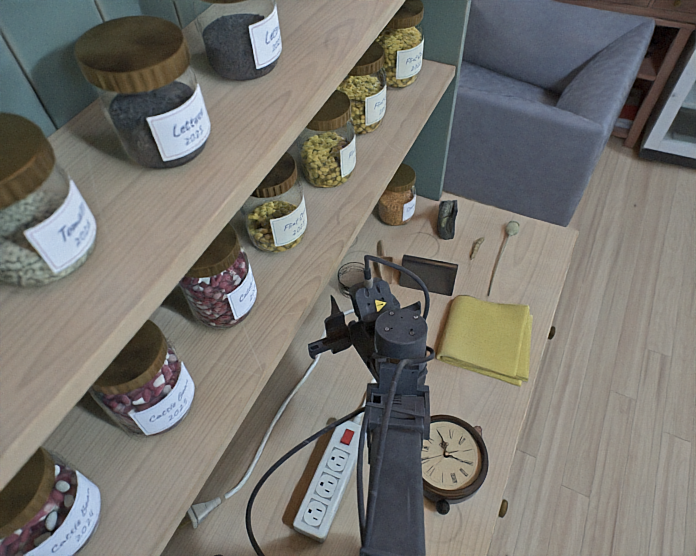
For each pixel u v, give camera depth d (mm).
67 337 362
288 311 682
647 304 2153
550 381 1964
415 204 1264
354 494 877
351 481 889
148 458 577
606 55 1966
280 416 958
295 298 694
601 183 2563
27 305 379
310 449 922
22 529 481
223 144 478
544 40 2131
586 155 1749
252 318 672
